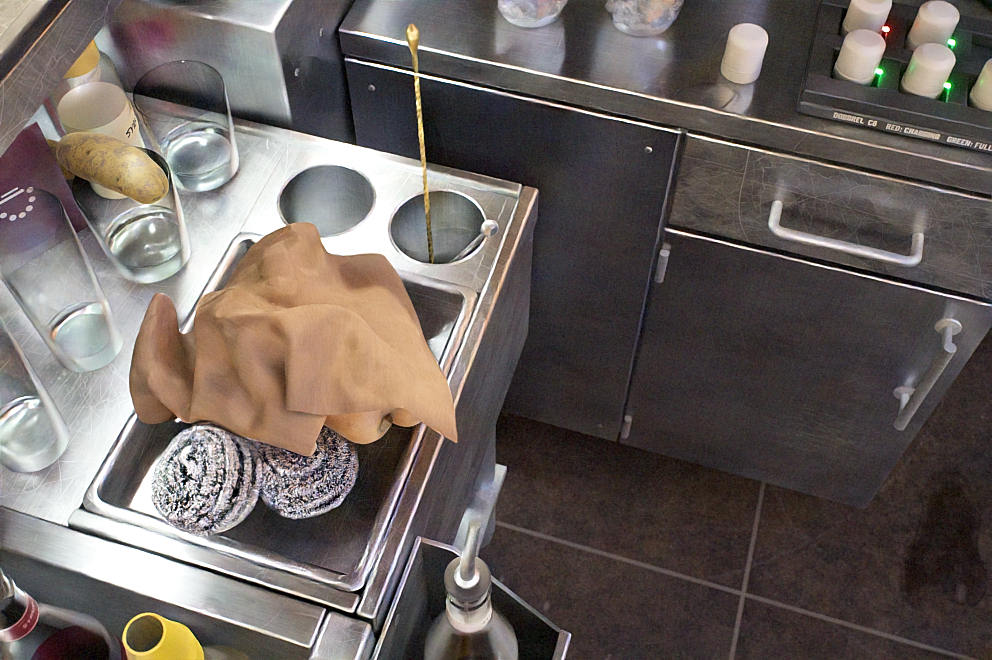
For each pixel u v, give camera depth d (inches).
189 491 29.01
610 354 54.17
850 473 56.38
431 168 38.51
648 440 60.00
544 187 45.42
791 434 55.07
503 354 40.58
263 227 37.33
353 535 32.12
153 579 29.67
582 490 64.08
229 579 29.69
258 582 29.68
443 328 36.43
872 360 48.15
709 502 63.66
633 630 59.23
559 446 65.77
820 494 59.07
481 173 45.92
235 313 29.51
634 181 43.46
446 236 40.39
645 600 60.21
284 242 33.21
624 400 57.43
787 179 40.82
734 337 49.88
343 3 41.80
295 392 28.73
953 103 37.77
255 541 32.00
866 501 58.18
